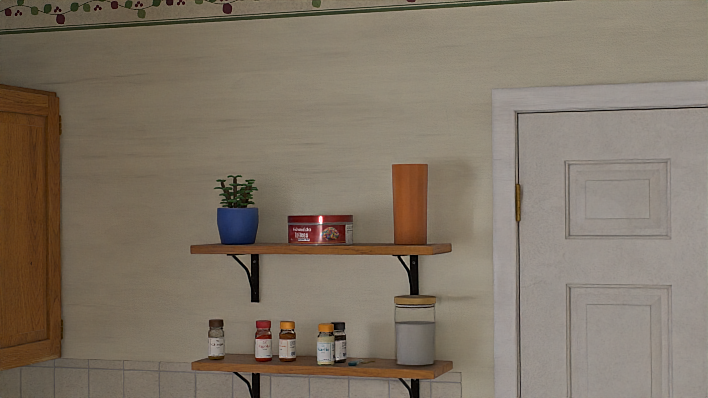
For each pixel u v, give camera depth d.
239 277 3.328
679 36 2.966
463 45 3.134
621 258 3.009
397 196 3.039
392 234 3.192
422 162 3.167
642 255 2.993
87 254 3.474
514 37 3.092
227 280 3.339
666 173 2.985
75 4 3.486
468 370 3.129
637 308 2.998
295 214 3.277
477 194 3.122
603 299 3.029
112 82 3.449
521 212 3.086
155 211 3.407
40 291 3.380
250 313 3.317
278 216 3.292
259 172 3.309
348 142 3.230
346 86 3.232
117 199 3.444
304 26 3.269
